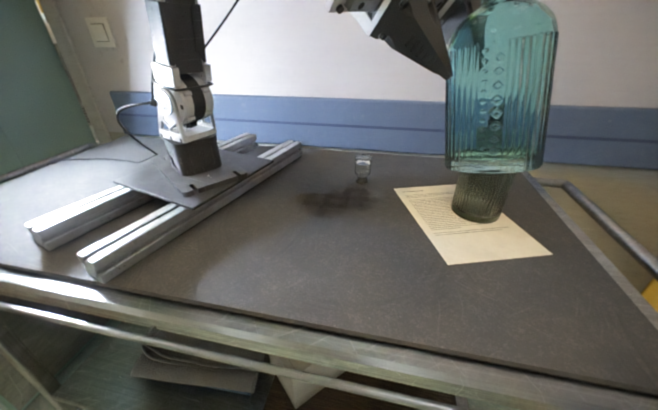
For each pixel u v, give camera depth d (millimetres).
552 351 305
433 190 612
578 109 700
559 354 303
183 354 817
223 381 761
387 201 576
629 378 281
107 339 923
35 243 475
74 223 478
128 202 554
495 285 385
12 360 695
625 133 703
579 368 290
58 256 446
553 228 492
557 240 464
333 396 770
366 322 339
